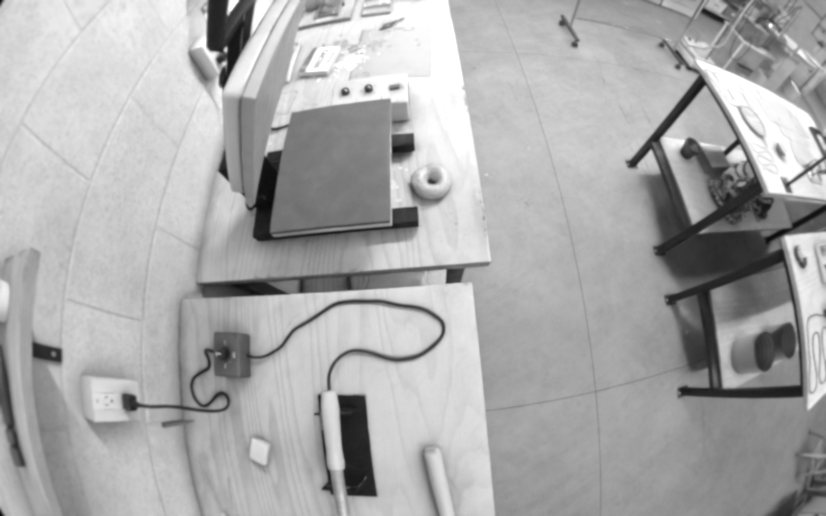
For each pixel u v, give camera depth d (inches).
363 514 17.54
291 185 22.02
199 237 25.12
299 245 25.62
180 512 13.31
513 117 72.43
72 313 9.39
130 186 15.46
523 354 55.87
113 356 12.60
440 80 32.02
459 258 25.82
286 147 23.11
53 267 8.02
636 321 58.31
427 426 19.99
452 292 22.95
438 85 31.74
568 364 55.47
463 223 26.76
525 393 53.68
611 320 58.25
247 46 10.19
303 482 18.00
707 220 46.45
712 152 55.77
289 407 19.77
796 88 90.50
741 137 33.73
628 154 71.17
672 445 49.96
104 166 12.37
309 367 20.80
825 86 107.42
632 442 50.56
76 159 9.47
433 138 29.38
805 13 68.97
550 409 52.82
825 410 48.46
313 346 21.29
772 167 32.08
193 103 22.28
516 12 89.53
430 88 31.55
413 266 25.47
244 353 19.85
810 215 48.04
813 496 35.79
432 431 19.89
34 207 6.18
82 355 9.64
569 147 70.47
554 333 57.21
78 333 9.66
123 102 13.01
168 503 12.57
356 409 19.51
